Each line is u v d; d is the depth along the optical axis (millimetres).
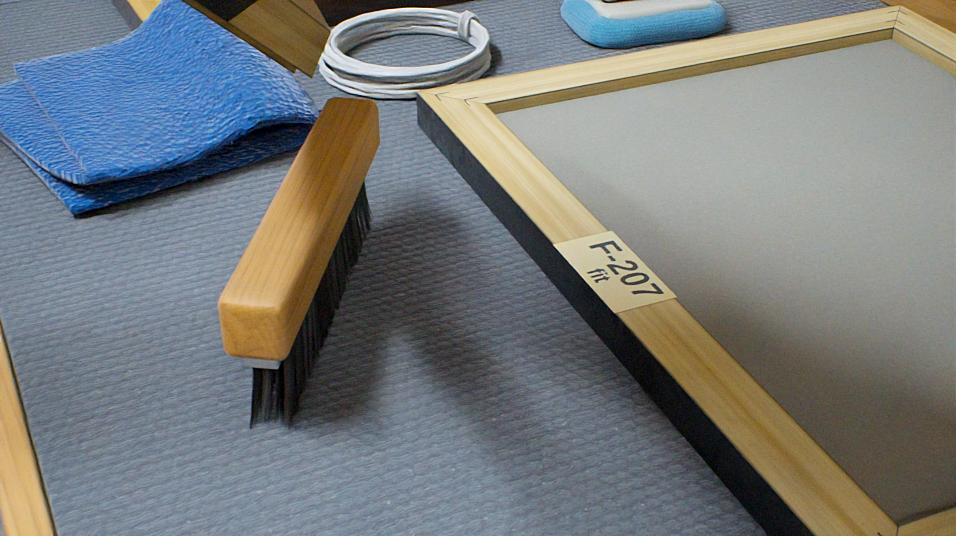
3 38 695
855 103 604
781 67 638
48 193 552
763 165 551
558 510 390
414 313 478
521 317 476
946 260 488
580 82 608
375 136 502
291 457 410
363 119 489
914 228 508
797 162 554
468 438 418
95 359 453
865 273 480
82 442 415
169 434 419
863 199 527
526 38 700
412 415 428
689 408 410
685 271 480
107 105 575
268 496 395
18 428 423
